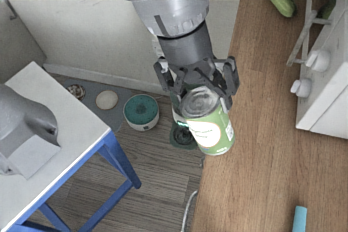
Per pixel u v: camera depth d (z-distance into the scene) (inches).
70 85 71.81
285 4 33.00
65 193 62.55
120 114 69.89
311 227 24.63
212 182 26.50
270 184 26.25
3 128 29.91
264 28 33.74
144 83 69.15
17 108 31.08
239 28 33.87
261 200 25.69
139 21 52.00
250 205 25.55
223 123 21.25
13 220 33.02
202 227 24.93
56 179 34.84
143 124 64.99
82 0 50.84
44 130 36.23
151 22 16.08
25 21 60.12
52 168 35.40
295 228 23.98
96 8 51.74
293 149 27.54
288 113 29.12
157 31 16.44
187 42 17.03
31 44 64.08
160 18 15.56
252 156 27.39
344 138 27.82
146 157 65.26
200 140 22.13
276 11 34.76
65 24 57.81
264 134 28.27
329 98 22.58
